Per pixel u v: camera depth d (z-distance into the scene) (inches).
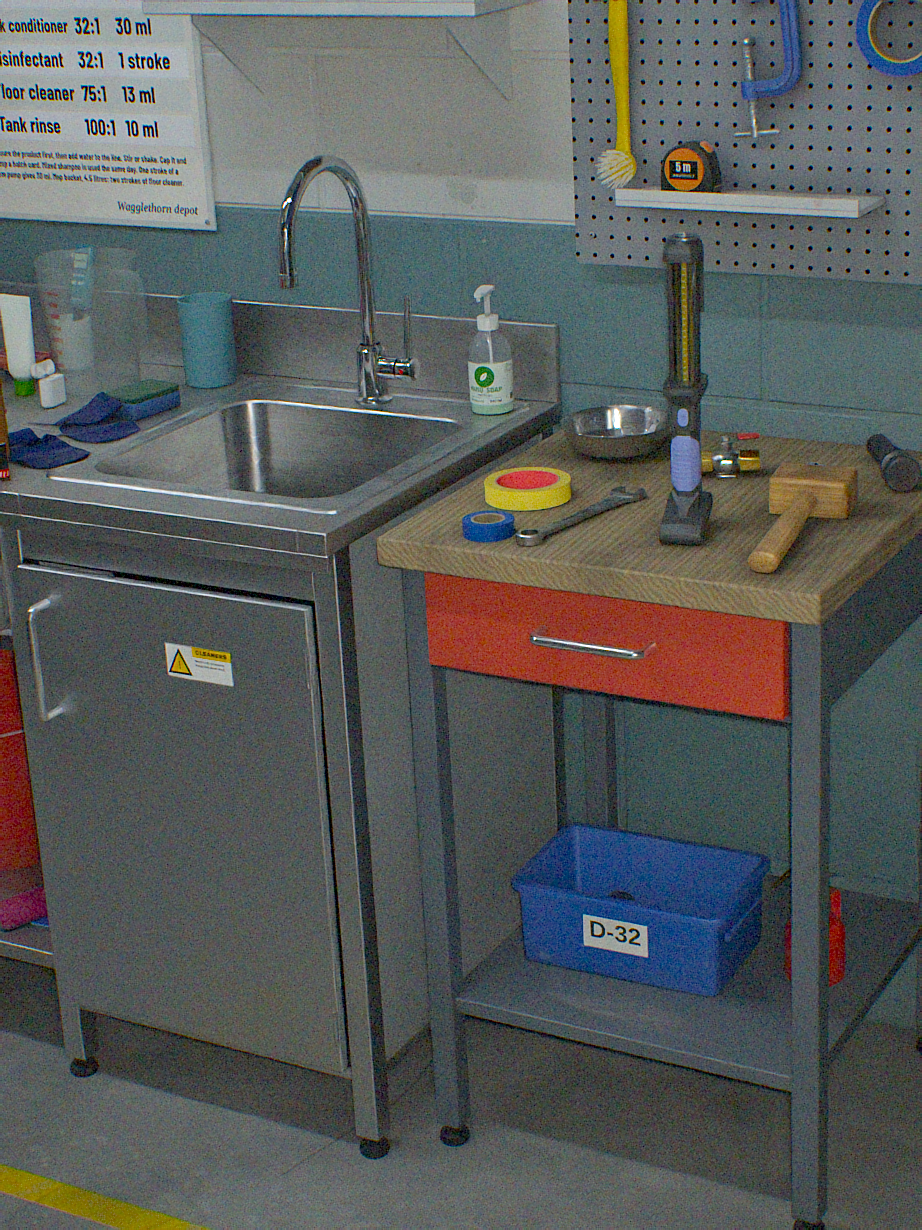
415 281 127.80
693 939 114.82
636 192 114.14
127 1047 130.89
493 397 122.69
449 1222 113.71
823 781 102.31
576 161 119.46
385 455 125.57
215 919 118.16
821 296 116.38
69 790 120.20
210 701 113.34
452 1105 119.01
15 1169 119.91
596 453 116.42
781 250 115.57
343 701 110.00
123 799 118.50
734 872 120.63
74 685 117.49
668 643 102.70
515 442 121.45
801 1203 110.15
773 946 120.32
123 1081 127.50
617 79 115.94
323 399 128.03
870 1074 124.36
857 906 123.97
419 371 125.77
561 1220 113.40
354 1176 117.82
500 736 125.09
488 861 125.79
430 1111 123.13
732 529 106.08
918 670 120.73
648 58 115.60
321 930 114.83
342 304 130.68
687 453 104.00
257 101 128.92
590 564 102.51
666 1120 121.19
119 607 114.20
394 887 116.79
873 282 114.78
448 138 123.79
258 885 115.90
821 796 102.33
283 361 133.21
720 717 127.61
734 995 115.82
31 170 137.95
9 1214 116.20
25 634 118.80
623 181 117.25
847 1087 123.28
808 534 104.87
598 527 107.33
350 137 126.75
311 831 112.96
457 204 124.88
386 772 114.52
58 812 121.15
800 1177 109.66
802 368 118.21
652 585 101.09
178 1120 123.53
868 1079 123.91
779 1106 121.90
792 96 112.60
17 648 119.42
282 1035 118.60
